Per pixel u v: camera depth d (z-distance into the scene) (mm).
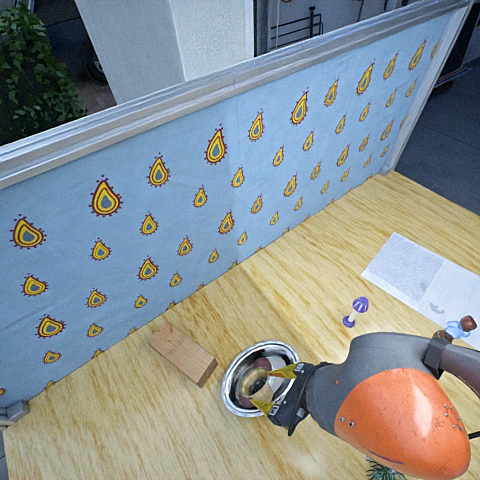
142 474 716
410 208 1239
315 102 776
